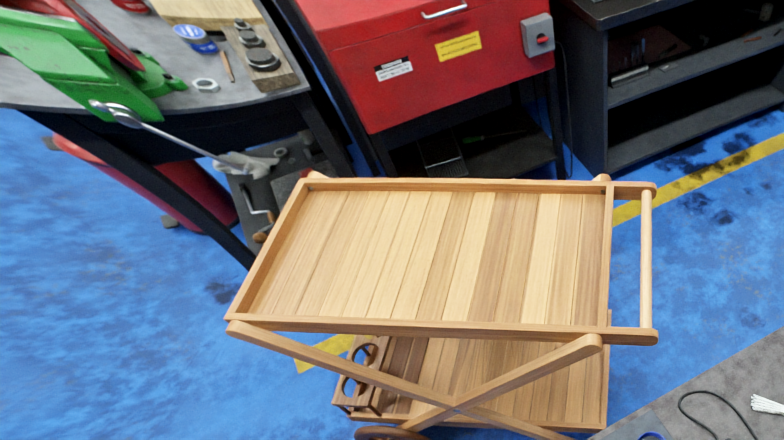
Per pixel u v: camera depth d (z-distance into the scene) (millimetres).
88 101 1247
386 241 1175
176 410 1841
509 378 1158
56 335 2030
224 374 1914
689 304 2011
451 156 2276
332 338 1984
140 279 2175
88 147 1431
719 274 2086
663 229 2231
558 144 2198
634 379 1842
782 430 941
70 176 2483
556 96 1998
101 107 1229
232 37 1501
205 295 2124
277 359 1941
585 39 1858
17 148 2548
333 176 2072
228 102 1408
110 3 1571
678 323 1965
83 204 2397
